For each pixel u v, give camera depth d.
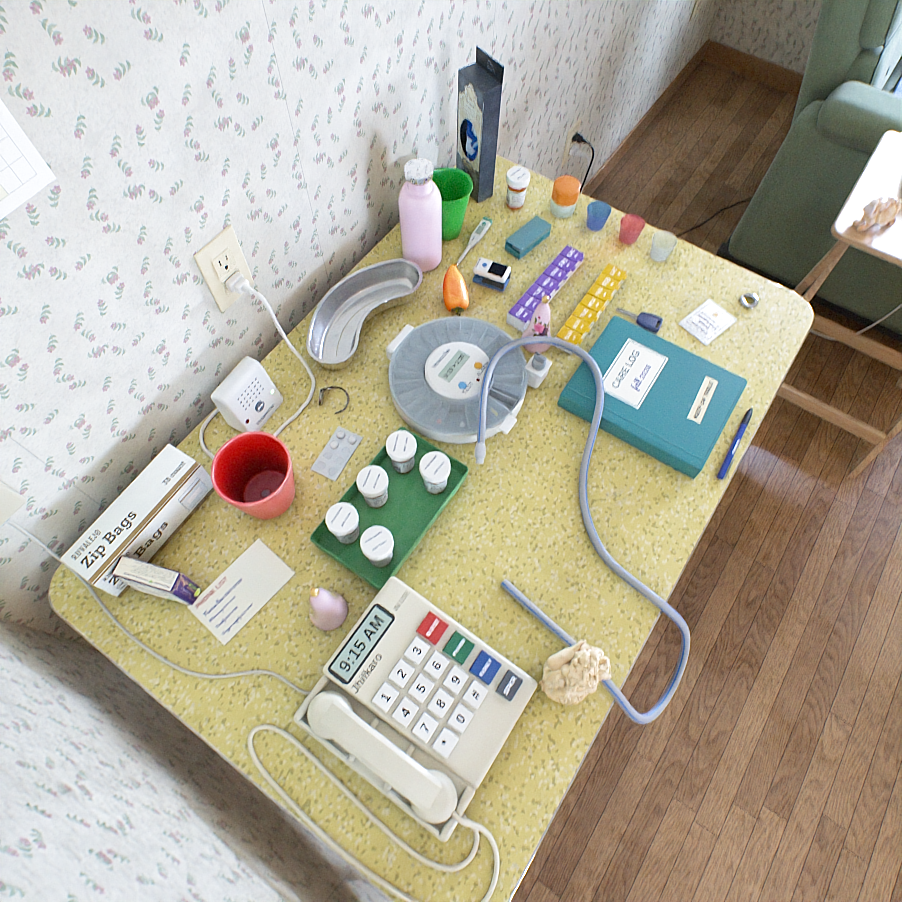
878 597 1.595
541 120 1.543
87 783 0.572
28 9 0.521
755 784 1.404
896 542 1.661
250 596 0.848
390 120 1.023
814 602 1.589
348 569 0.868
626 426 0.935
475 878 0.709
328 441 0.957
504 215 1.175
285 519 0.901
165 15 0.621
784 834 1.361
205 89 0.702
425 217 0.997
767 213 1.788
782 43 2.399
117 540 0.805
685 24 2.162
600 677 0.659
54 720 0.655
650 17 1.824
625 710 0.791
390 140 1.052
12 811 0.443
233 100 0.742
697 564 1.632
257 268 0.935
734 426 0.973
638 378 0.973
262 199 0.869
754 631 1.556
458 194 1.112
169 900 0.484
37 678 0.738
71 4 0.546
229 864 0.634
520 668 0.811
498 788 0.749
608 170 2.261
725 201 2.229
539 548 0.883
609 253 1.133
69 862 0.435
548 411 0.984
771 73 2.486
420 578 0.863
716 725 1.459
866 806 1.386
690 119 2.429
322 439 0.960
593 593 0.855
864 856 1.344
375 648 0.763
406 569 0.869
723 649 1.536
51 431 0.769
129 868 0.486
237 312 0.949
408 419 0.949
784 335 1.052
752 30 2.424
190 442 0.956
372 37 0.886
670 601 1.588
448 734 0.734
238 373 0.906
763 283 1.103
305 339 1.044
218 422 0.972
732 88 2.516
